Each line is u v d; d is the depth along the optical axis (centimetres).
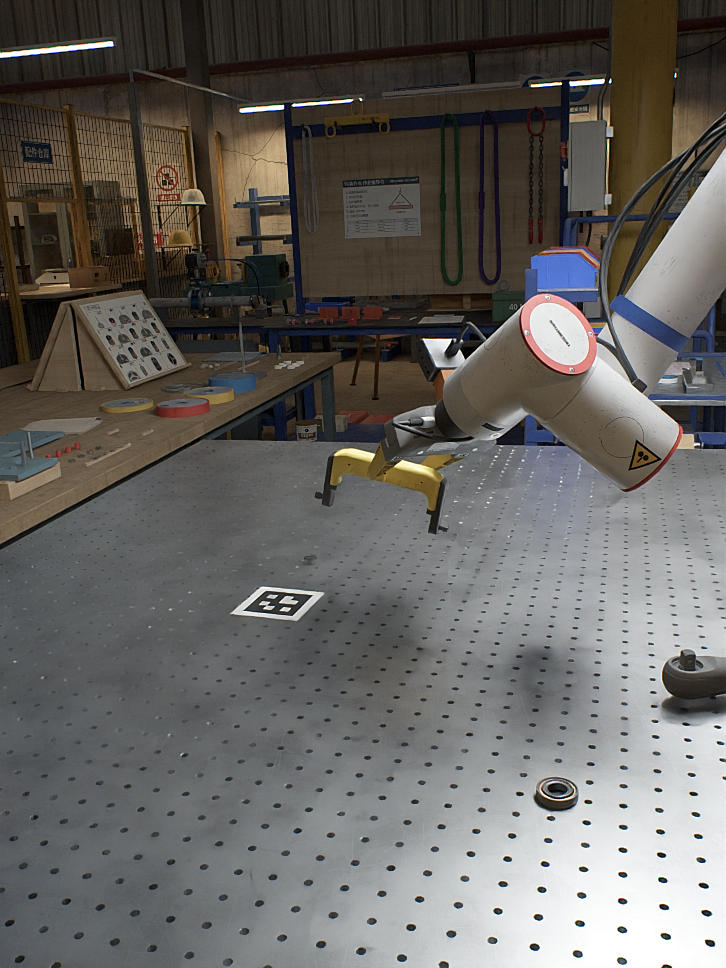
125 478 217.9
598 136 368.5
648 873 60.8
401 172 488.9
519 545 121.7
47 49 822.4
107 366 306.1
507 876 61.1
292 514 139.0
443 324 450.2
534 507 137.0
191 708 84.3
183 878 62.4
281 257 724.2
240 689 87.4
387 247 501.7
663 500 137.5
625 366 86.2
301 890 60.7
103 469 205.9
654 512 132.3
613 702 82.0
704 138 85.5
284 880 61.7
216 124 924.2
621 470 83.4
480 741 76.9
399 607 104.1
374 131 485.5
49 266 1003.1
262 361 356.5
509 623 98.8
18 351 631.4
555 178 470.2
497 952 54.9
